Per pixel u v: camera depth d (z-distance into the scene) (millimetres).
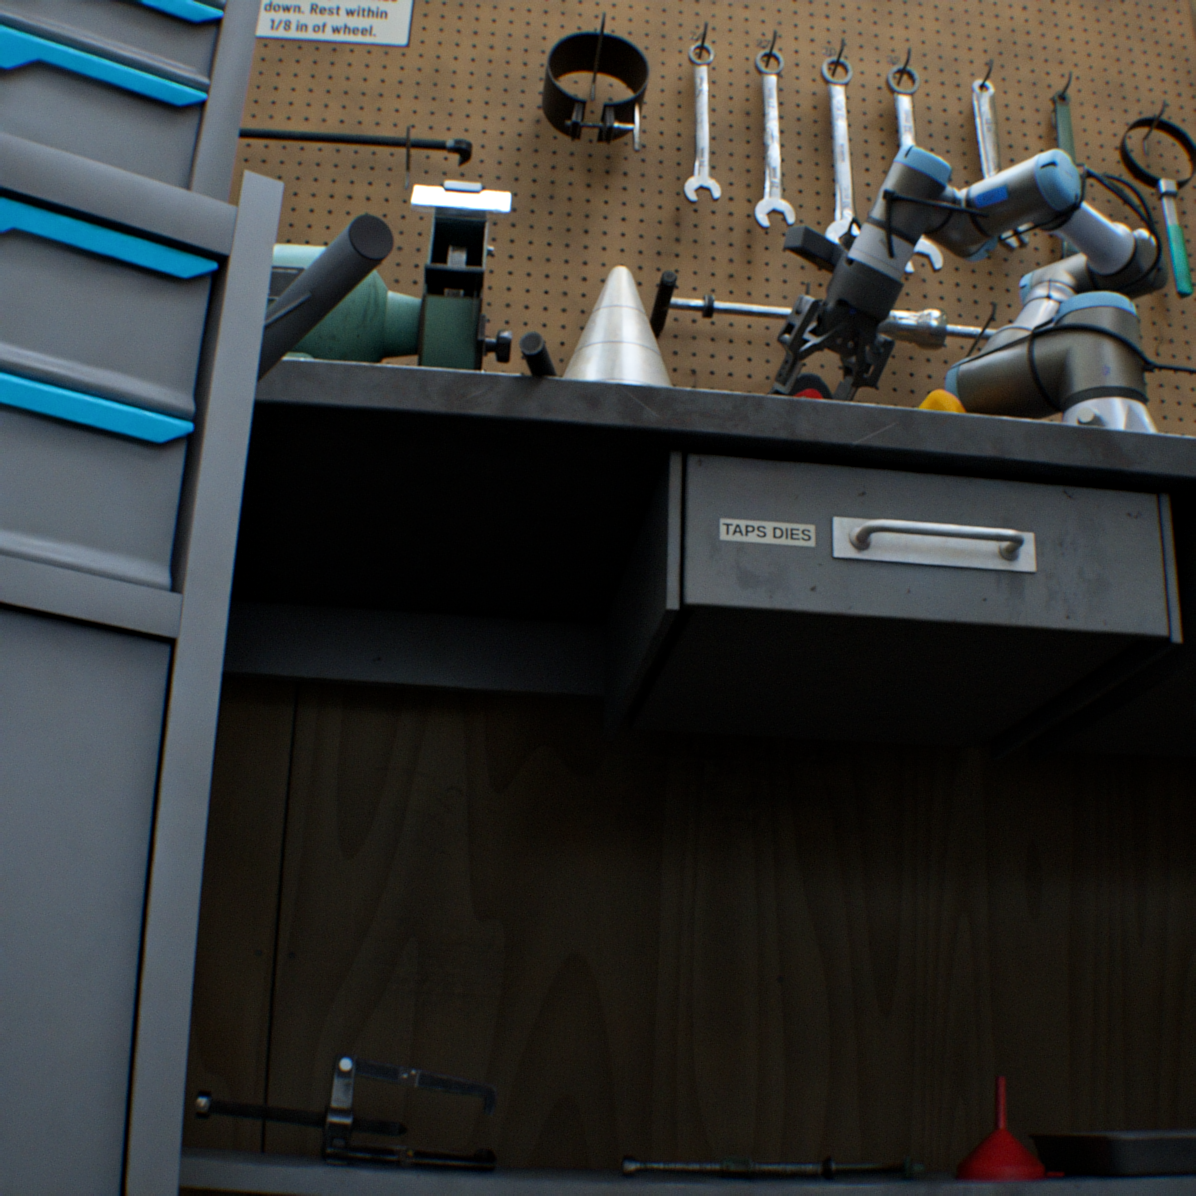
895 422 1374
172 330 766
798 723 1744
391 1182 1362
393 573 1724
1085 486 1423
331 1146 1444
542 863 1877
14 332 718
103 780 690
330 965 1809
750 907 1889
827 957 1880
